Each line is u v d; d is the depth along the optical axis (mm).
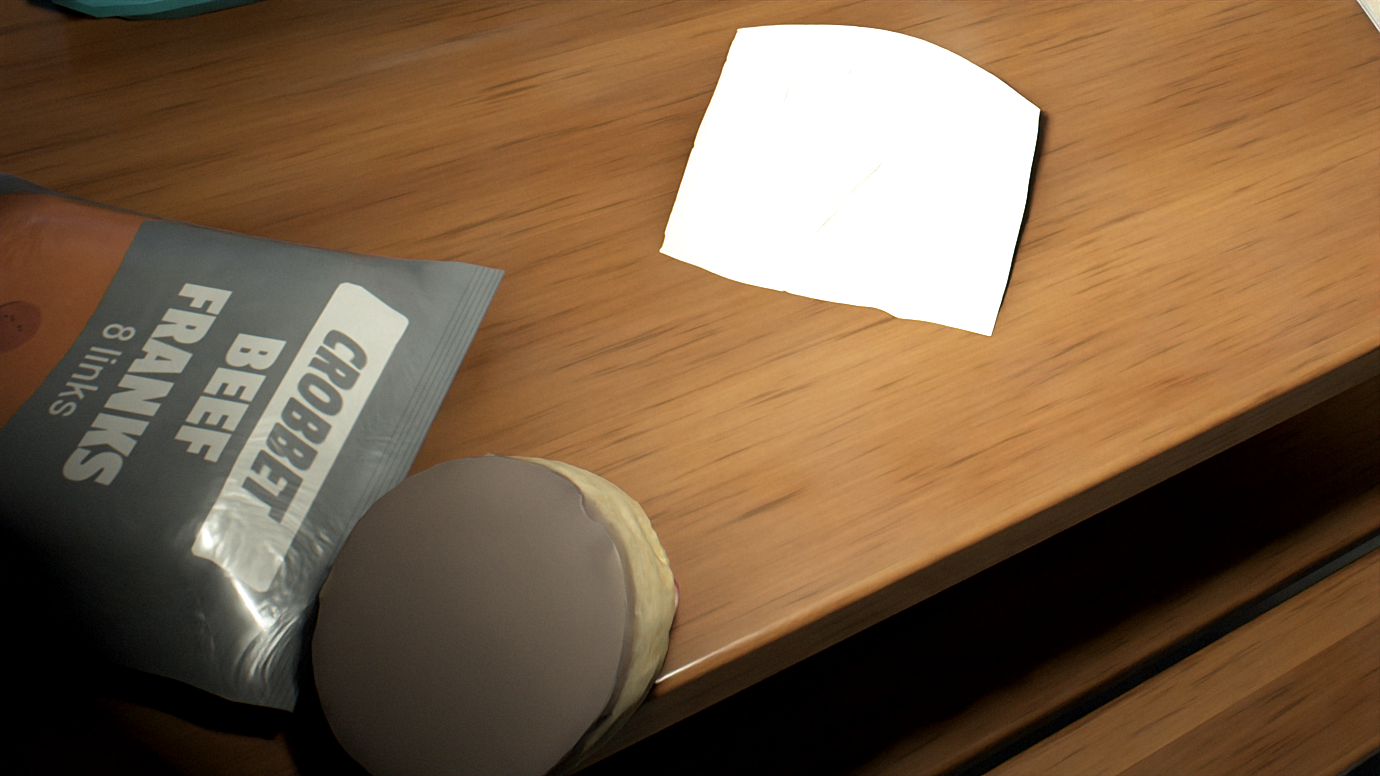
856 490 465
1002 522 469
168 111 502
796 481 462
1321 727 735
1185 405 510
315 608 389
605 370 473
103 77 506
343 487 411
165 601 370
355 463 416
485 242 495
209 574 374
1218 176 583
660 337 485
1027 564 759
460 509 370
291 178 495
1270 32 644
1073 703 726
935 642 722
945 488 471
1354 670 758
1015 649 728
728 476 459
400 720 358
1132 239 553
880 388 490
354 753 357
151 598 369
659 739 667
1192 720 724
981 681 715
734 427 470
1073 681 724
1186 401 512
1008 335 514
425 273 460
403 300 444
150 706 384
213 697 389
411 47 542
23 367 392
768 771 668
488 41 551
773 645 434
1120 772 700
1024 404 497
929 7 611
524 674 357
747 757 670
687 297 497
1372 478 836
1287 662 754
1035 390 502
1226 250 559
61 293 408
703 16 581
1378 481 835
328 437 410
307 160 501
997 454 483
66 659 387
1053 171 567
